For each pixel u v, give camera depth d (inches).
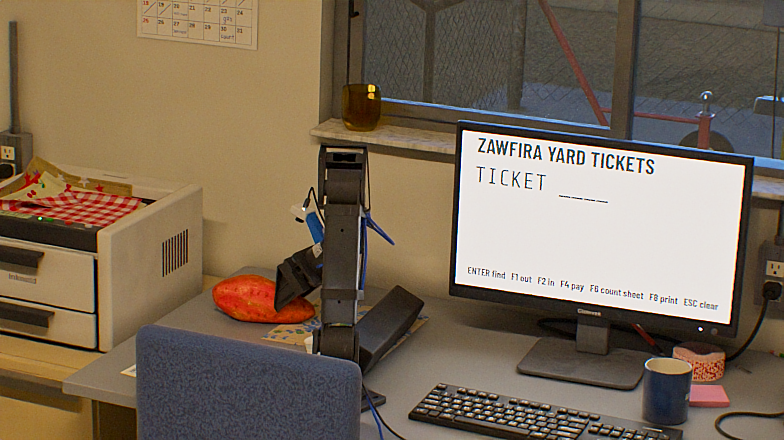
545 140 122.97
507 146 124.05
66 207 136.92
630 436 112.81
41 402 127.64
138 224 129.72
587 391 121.99
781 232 126.89
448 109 138.71
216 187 145.29
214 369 111.38
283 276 130.33
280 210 143.56
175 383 112.82
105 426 128.02
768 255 126.98
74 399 125.10
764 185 127.53
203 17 141.51
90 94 147.64
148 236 131.43
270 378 109.96
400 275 140.94
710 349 126.06
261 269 144.69
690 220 120.80
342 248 116.28
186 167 145.89
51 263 127.97
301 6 138.06
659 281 122.77
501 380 123.46
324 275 116.29
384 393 120.50
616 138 134.05
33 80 149.49
